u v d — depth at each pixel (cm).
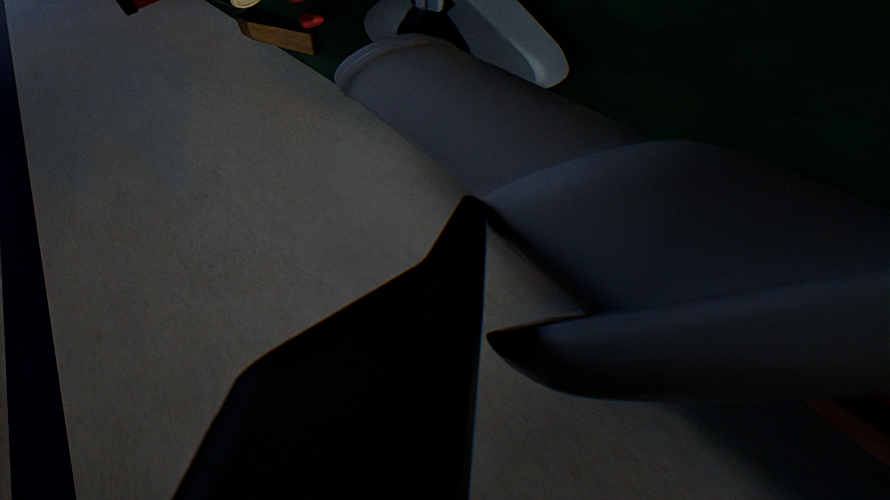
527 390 19.7
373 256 26.6
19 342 29.1
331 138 35.3
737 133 13.7
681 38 13.4
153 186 37.0
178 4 66.2
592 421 18.3
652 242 5.0
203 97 45.1
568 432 18.3
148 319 27.7
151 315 27.9
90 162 42.1
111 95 50.9
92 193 38.6
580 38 16.3
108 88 52.3
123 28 65.2
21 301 31.7
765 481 15.8
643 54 14.7
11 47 72.6
